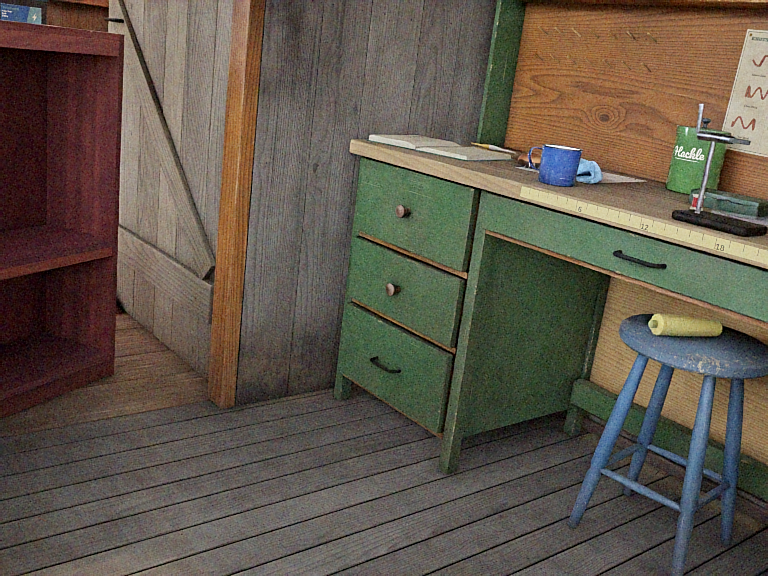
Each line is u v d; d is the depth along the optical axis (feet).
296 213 7.174
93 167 7.248
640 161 6.919
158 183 8.364
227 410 7.284
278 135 6.826
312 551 5.376
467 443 7.231
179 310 8.187
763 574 5.757
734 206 5.373
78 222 7.464
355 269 7.296
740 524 6.413
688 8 6.457
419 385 6.702
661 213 4.932
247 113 6.585
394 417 7.576
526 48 7.826
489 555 5.581
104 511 5.524
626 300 7.156
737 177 6.245
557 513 6.240
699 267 4.618
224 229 6.949
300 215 7.207
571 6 7.364
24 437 6.363
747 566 5.834
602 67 7.150
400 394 6.914
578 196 5.221
